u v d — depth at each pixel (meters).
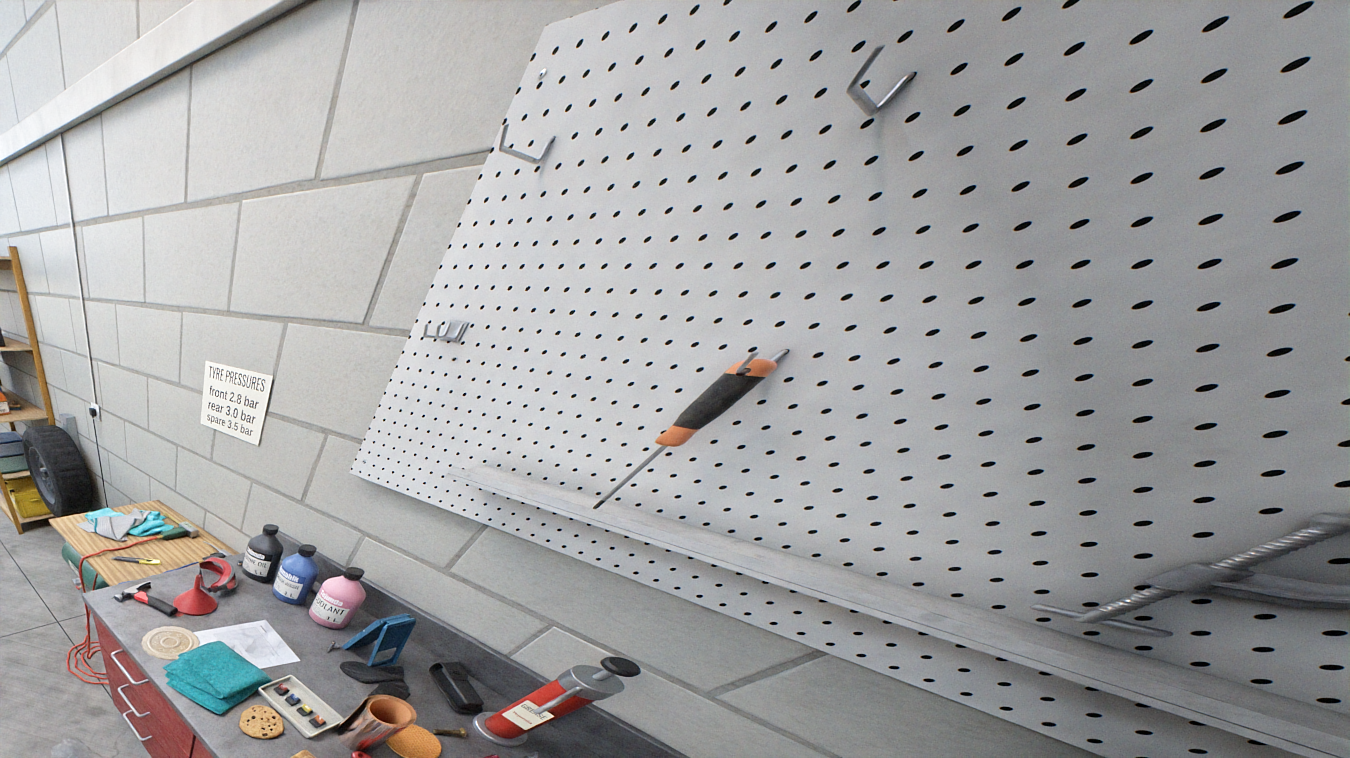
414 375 0.719
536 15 0.466
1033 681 0.395
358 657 0.948
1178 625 0.336
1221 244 0.276
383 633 0.832
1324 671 0.305
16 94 1.325
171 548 1.490
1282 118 0.253
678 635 0.608
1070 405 0.332
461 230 0.583
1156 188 0.283
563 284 0.527
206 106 0.829
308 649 0.966
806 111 0.362
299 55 0.665
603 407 0.548
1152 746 0.365
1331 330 0.264
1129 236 0.294
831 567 0.455
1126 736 0.372
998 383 0.349
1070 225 0.306
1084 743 0.389
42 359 2.200
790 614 0.498
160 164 0.987
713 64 0.386
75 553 2.250
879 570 0.436
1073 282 0.313
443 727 0.803
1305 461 0.283
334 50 0.626
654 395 0.507
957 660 0.423
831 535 0.450
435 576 0.889
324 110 0.671
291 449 1.058
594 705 0.739
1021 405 0.346
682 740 0.662
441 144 0.576
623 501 0.574
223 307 1.029
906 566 0.422
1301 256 0.262
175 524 1.636
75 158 1.231
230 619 1.046
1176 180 0.278
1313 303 0.265
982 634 0.358
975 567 0.393
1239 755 0.339
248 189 0.837
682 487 0.523
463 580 0.842
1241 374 0.286
